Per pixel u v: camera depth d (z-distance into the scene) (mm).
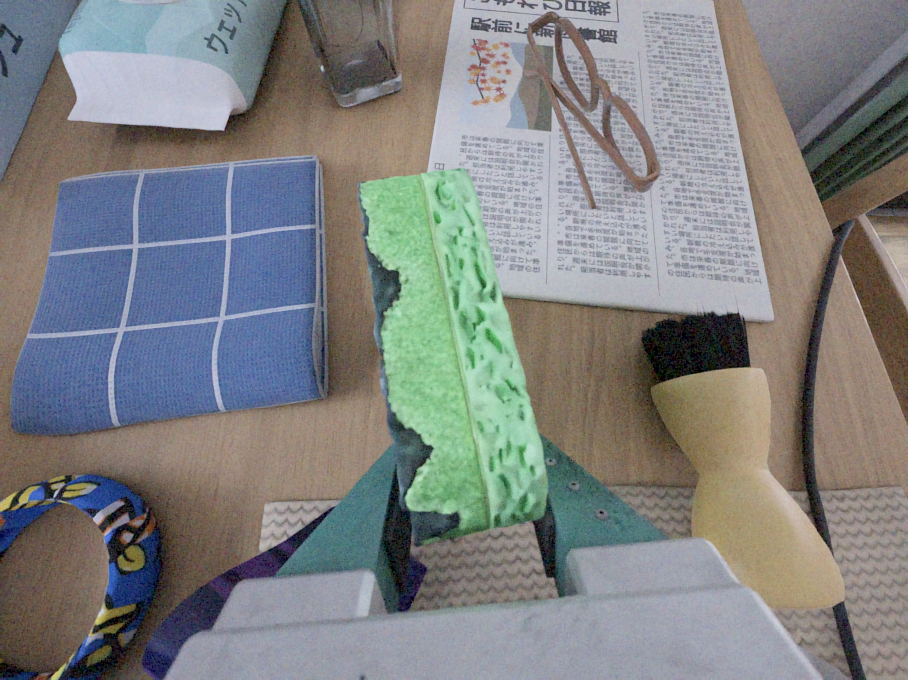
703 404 145
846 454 176
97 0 201
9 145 220
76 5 266
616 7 270
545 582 153
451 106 235
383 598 74
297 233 195
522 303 198
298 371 168
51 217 208
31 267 198
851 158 601
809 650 148
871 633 150
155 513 161
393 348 77
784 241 214
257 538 159
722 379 143
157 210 198
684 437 153
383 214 89
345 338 189
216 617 98
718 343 152
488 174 218
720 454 143
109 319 180
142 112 208
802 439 176
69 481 150
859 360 192
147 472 166
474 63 248
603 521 74
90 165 220
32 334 178
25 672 141
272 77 247
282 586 65
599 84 199
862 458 176
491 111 234
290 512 160
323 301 193
